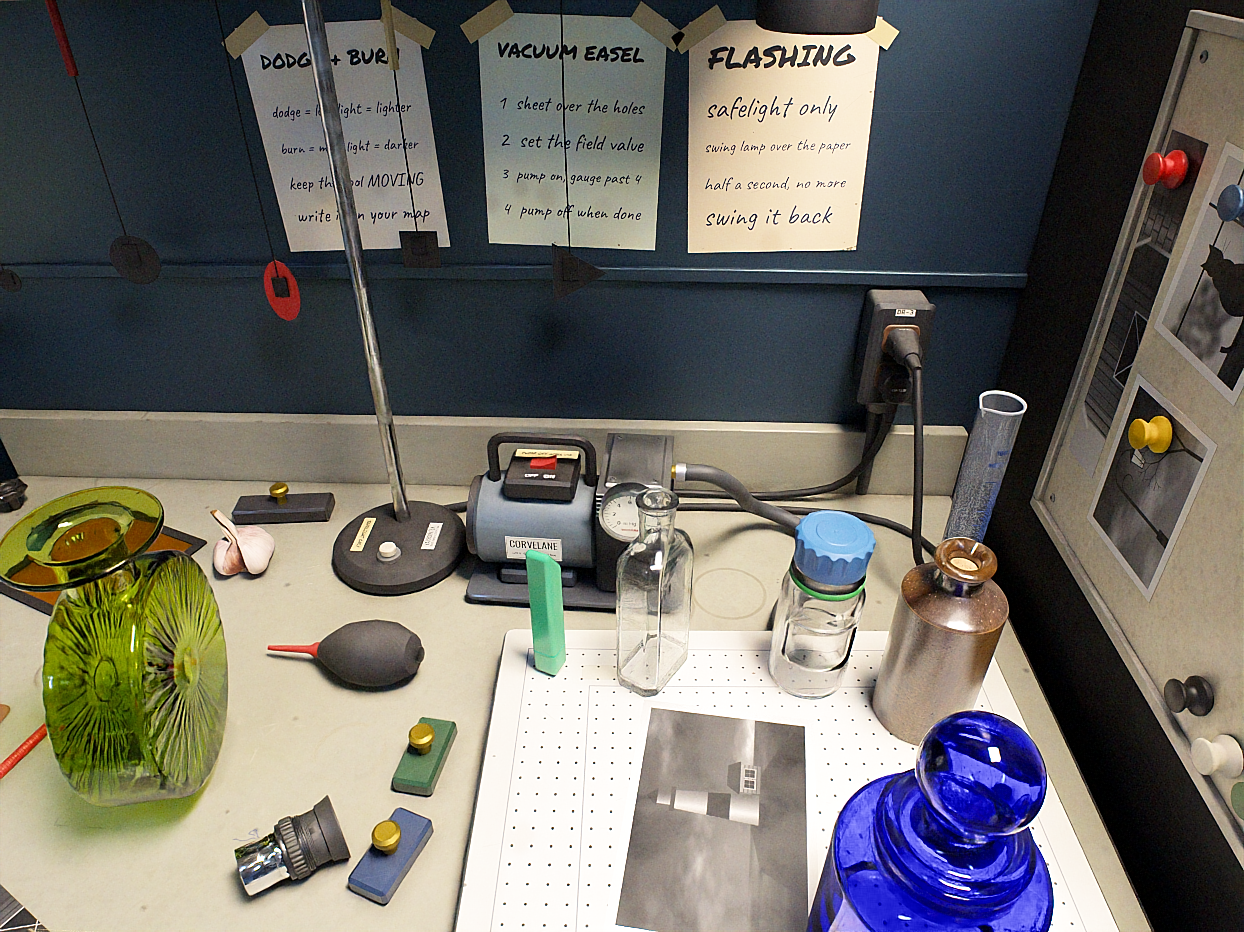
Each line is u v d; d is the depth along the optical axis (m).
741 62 0.681
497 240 0.776
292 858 0.522
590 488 0.736
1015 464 0.790
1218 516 0.494
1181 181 0.528
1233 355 0.482
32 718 0.652
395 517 0.829
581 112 0.708
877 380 0.793
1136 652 0.576
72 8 0.673
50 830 0.571
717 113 0.705
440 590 0.779
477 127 0.719
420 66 0.692
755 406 0.868
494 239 0.775
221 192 0.759
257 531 0.794
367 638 0.658
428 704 0.668
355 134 0.725
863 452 0.871
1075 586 0.672
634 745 0.593
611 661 0.659
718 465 0.888
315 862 0.534
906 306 0.753
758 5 0.462
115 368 0.870
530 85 0.698
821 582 0.563
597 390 0.864
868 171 0.728
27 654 0.709
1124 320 0.600
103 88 0.709
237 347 0.851
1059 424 0.687
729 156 0.725
